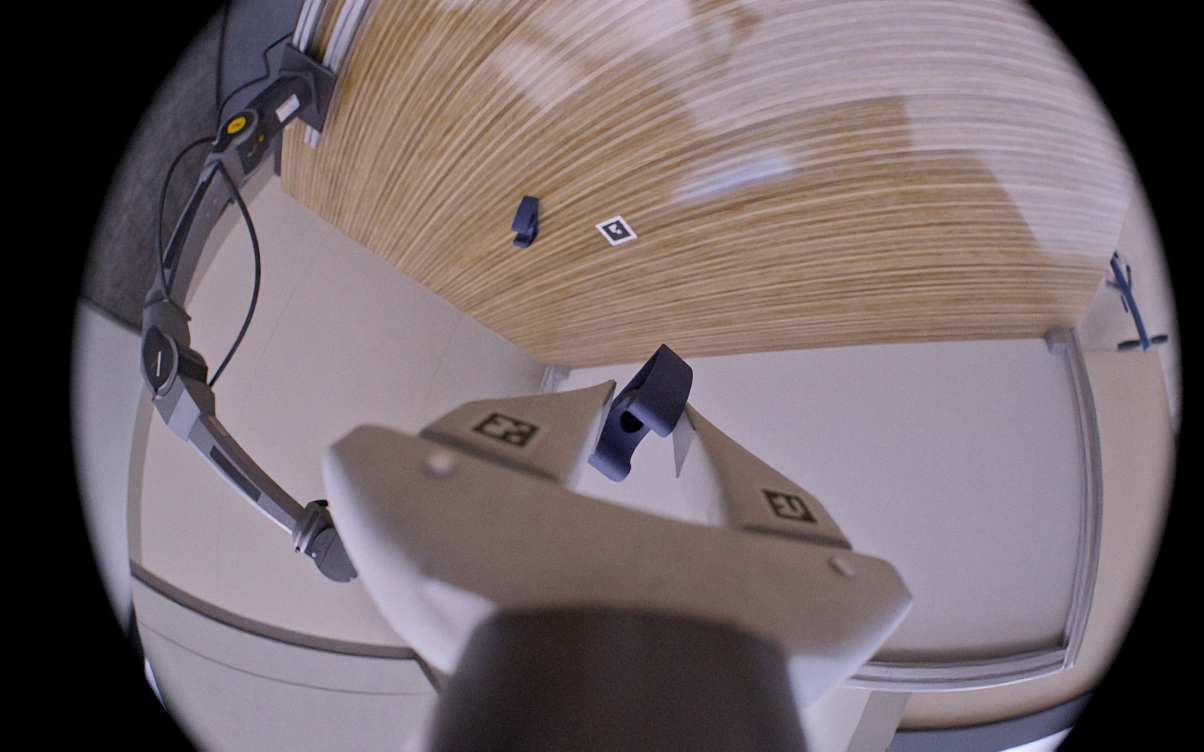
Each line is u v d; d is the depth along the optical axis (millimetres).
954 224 248
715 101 249
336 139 304
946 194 222
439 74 236
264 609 694
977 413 361
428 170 388
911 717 800
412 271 678
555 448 77
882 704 345
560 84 258
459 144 343
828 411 550
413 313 1533
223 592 523
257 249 176
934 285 348
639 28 188
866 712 356
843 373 557
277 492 191
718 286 531
